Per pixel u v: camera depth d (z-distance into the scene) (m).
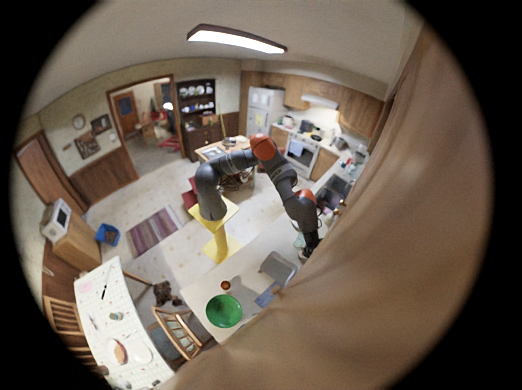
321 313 0.087
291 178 0.634
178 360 0.463
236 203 2.392
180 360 0.469
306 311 0.113
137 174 2.562
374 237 0.102
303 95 2.331
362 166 1.661
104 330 0.291
